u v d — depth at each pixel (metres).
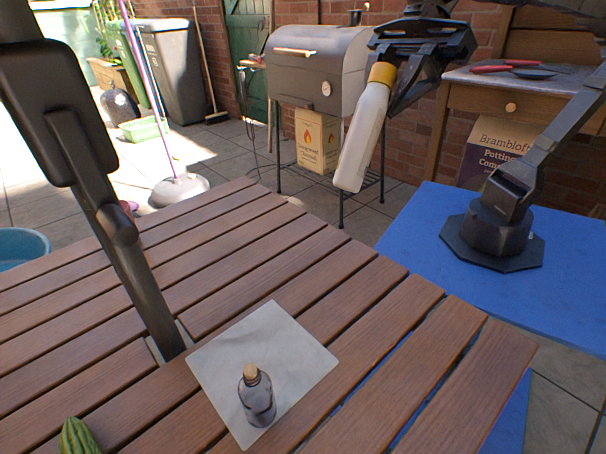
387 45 0.435
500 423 1.023
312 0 2.300
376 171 2.577
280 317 0.524
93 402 0.427
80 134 0.277
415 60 0.381
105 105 3.593
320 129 1.897
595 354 0.497
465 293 0.603
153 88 3.801
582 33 1.318
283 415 0.401
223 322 0.527
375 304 0.553
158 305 0.447
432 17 0.399
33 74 0.251
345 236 0.691
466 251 0.685
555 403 1.075
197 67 3.465
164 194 2.181
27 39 0.256
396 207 2.095
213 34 3.448
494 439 0.987
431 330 0.490
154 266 0.646
